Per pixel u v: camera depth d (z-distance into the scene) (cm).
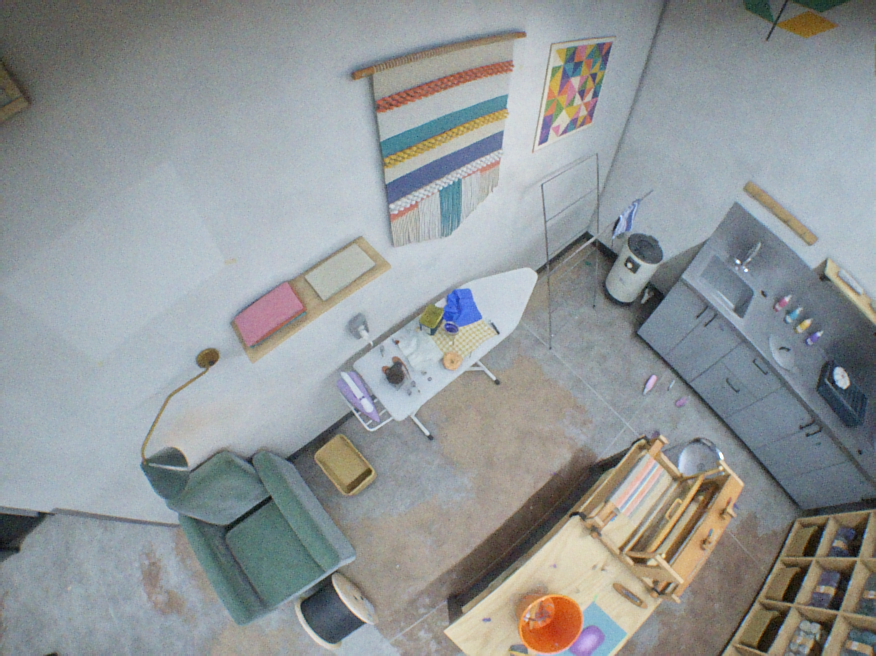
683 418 248.8
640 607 126.2
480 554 209.0
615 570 138.7
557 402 260.5
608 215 299.3
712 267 224.2
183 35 50.9
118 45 43.1
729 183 187.5
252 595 155.6
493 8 95.1
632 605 128.5
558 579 139.1
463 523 219.8
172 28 48.3
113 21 39.4
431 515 222.8
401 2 77.1
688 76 165.2
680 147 203.5
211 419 148.0
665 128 203.8
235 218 96.0
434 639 179.5
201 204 84.5
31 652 135.3
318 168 104.8
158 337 100.4
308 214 115.3
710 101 164.4
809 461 172.0
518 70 126.0
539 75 135.5
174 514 174.3
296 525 165.7
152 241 79.6
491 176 165.6
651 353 278.2
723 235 213.2
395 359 181.9
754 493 211.2
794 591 156.2
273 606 156.1
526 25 108.7
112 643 153.0
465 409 259.5
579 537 148.8
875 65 80.8
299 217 113.5
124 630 160.0
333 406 226.3
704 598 176.7
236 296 116.2
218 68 62.0
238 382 146.3
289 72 75.1
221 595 142.1
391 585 198.6
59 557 179.0
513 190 192.7
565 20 116.8
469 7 90.2
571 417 254.4
